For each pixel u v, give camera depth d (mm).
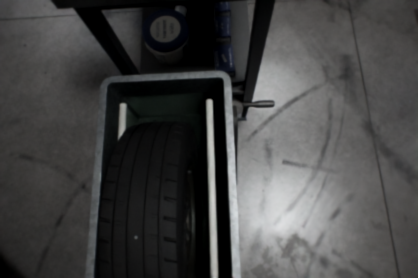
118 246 613
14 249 1466
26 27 1818
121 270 611
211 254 869
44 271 1429
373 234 1379
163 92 1075
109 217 629
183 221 651
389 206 1407
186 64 1489
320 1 1733
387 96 1553
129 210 633
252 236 1411
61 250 1450
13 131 1637
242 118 1006
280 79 1617
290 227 1410
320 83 1596
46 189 1537
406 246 1356
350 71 1604
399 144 1482
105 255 616
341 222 1402
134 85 1012
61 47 1763
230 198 859
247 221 1430
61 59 1741
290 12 1726
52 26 1807
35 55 1759
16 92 1701
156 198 636
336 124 1530
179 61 1476
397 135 1495
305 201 1438
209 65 1479
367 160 1471
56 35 1788
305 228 1405
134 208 629
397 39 1637
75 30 1789
